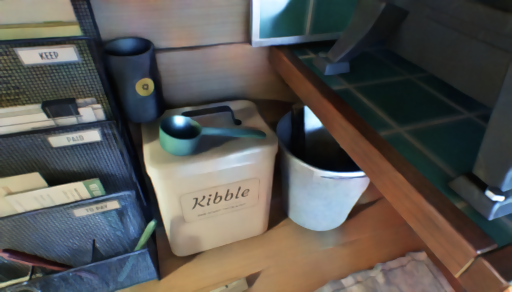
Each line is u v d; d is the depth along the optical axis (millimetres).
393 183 271
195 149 390
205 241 511
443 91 383
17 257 383
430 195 245
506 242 215
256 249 538
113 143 386
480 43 282
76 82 368
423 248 555
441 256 236
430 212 238
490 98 283
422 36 339
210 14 427
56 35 324
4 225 362
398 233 578
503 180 227
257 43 439
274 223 582
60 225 387
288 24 438
